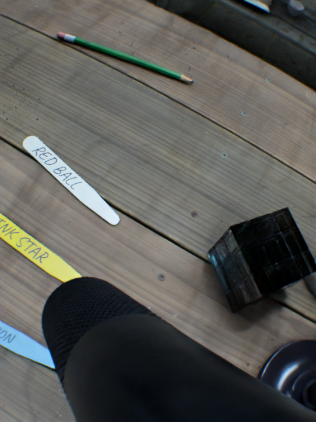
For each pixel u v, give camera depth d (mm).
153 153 400
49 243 335
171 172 394
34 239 331
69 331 71
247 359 325
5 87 399
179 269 350
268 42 1850
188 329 327
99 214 355
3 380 273
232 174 410
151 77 449
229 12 1894
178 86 452
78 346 63
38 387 278
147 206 372
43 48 436
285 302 358
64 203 355
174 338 55
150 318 67
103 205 360
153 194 379
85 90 419
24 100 396
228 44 511
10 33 438
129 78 441
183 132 421
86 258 336
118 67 446
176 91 447
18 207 343
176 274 348
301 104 488
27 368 283
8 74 408
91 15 482
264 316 347
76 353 62
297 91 499
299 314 359
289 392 304
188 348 51
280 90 491
